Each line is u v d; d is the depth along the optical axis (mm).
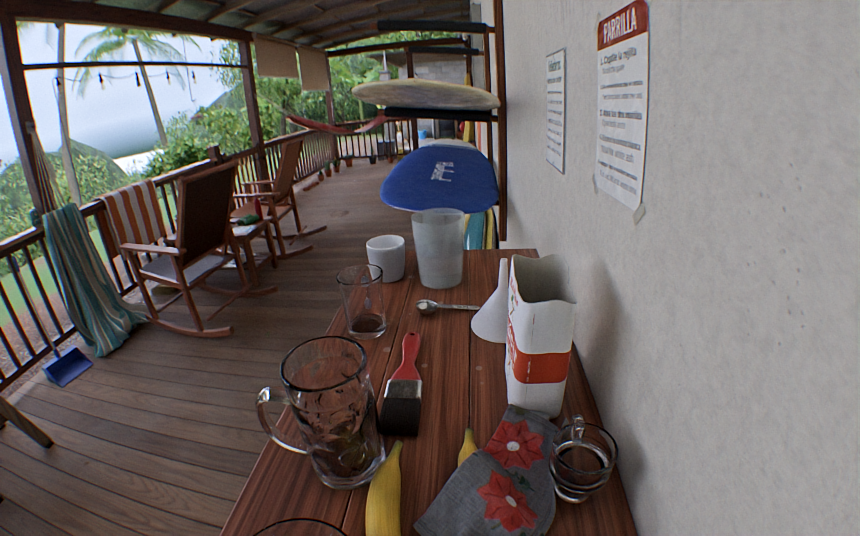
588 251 531
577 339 590
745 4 156
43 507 1055
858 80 97
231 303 2680
